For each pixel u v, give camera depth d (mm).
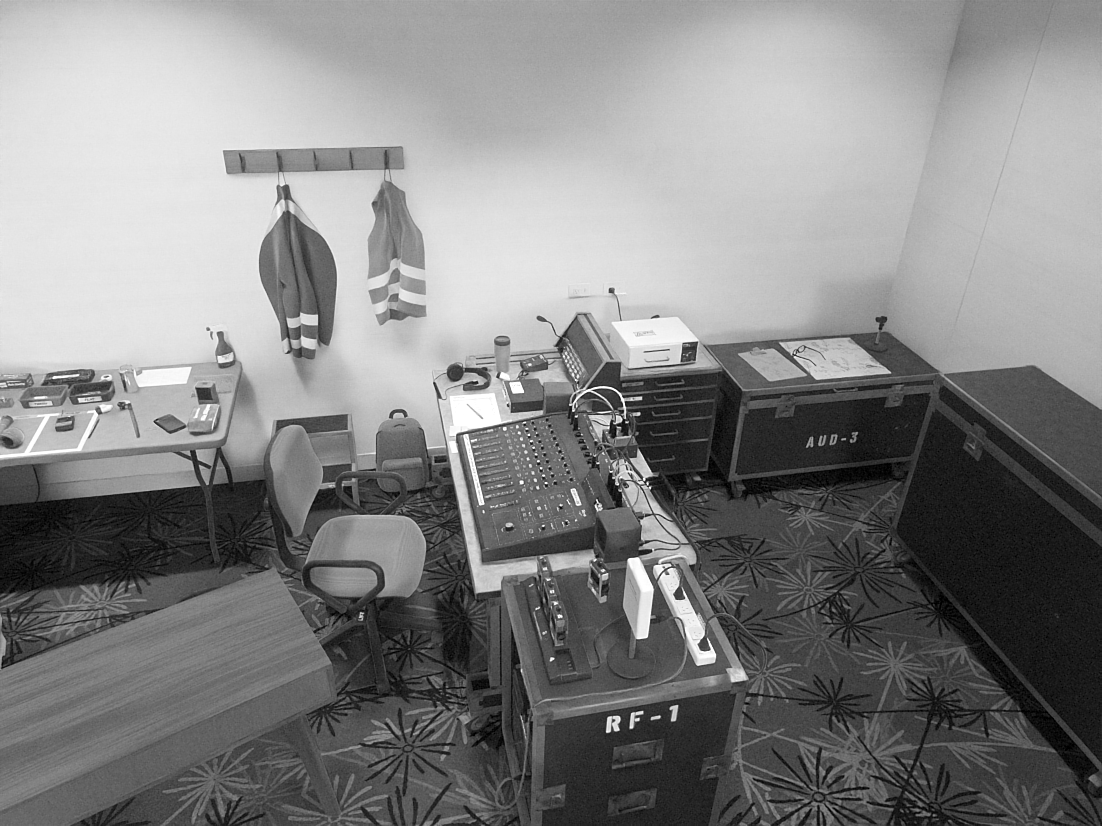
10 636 3457
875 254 4627
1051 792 2981
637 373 4057
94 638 2468
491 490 3107
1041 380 3549
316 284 3937
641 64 3808
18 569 3807
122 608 3617
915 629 3663
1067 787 3000
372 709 3200
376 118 3670
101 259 3715
